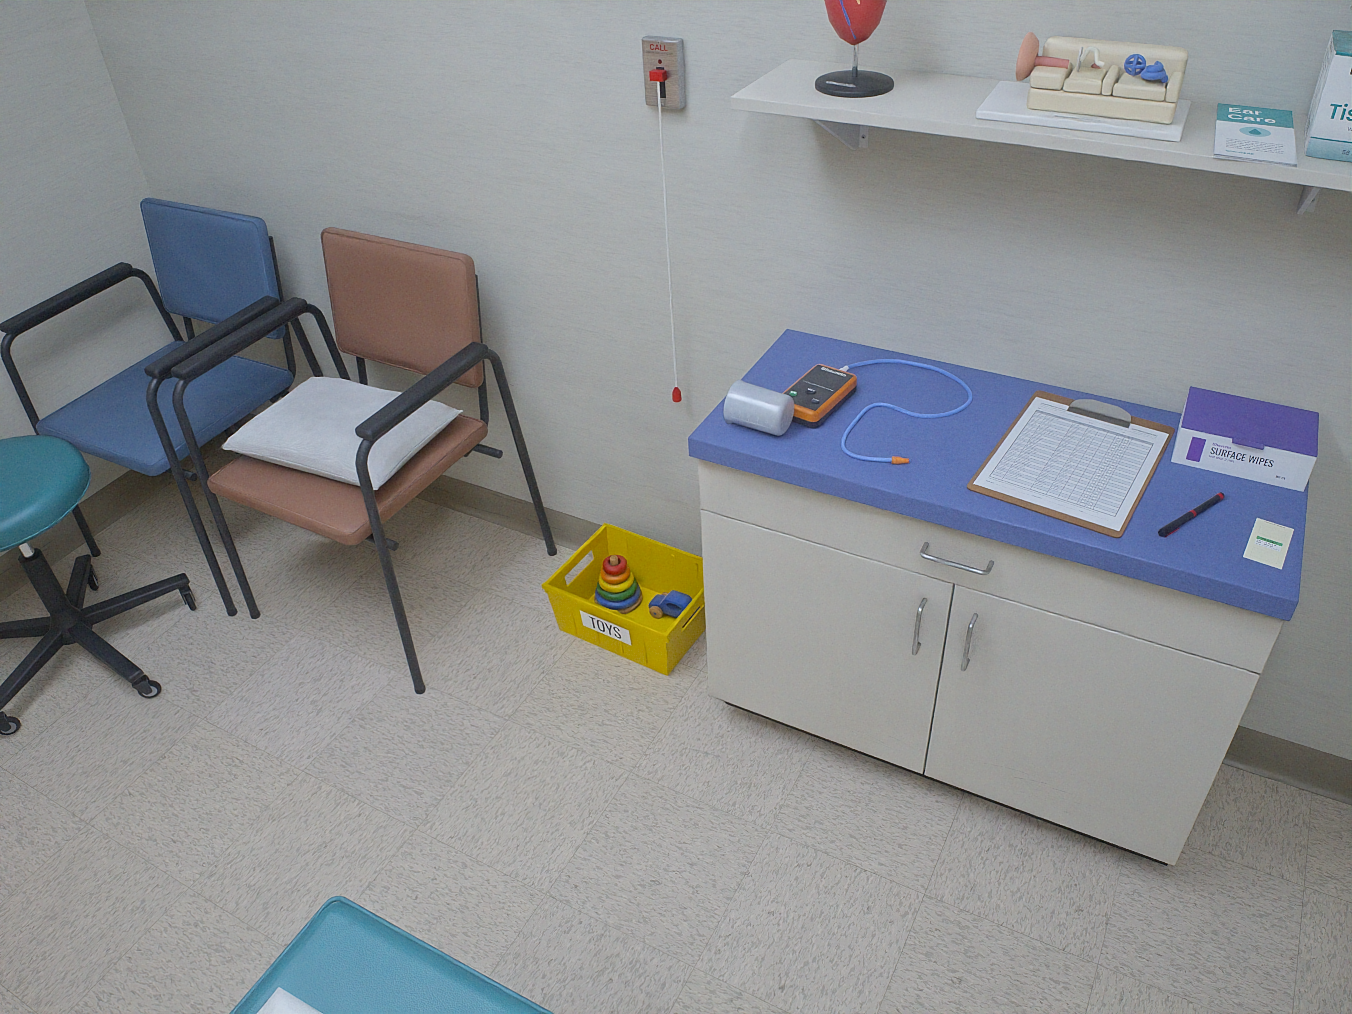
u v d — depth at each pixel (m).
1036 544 1.449
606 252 2.037
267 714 2.219
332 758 2.116
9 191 2.324
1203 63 1.356
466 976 0.956
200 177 2.513
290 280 2.571
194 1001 1.709
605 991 1.700
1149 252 1.533
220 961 1.767
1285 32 1.289
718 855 1.897
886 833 1.916
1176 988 1.649
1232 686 1.455
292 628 2.430
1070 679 1.595
